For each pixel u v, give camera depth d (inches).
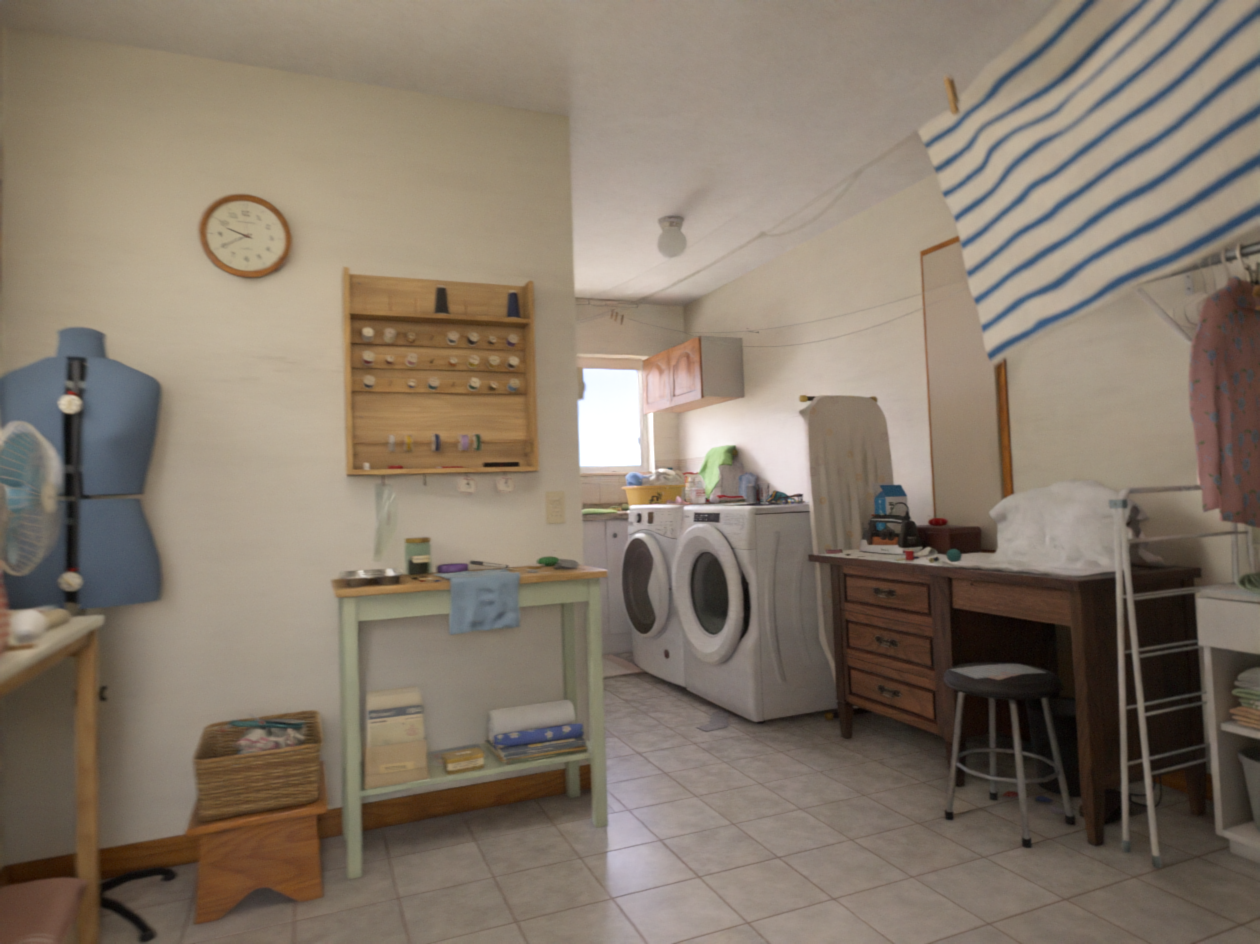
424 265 104.95
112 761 88.61
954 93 52.25
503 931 74.09
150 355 92.21
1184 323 100.46
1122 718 85.60
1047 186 45.04
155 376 92.29
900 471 148.82
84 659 69.58
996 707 108.45
